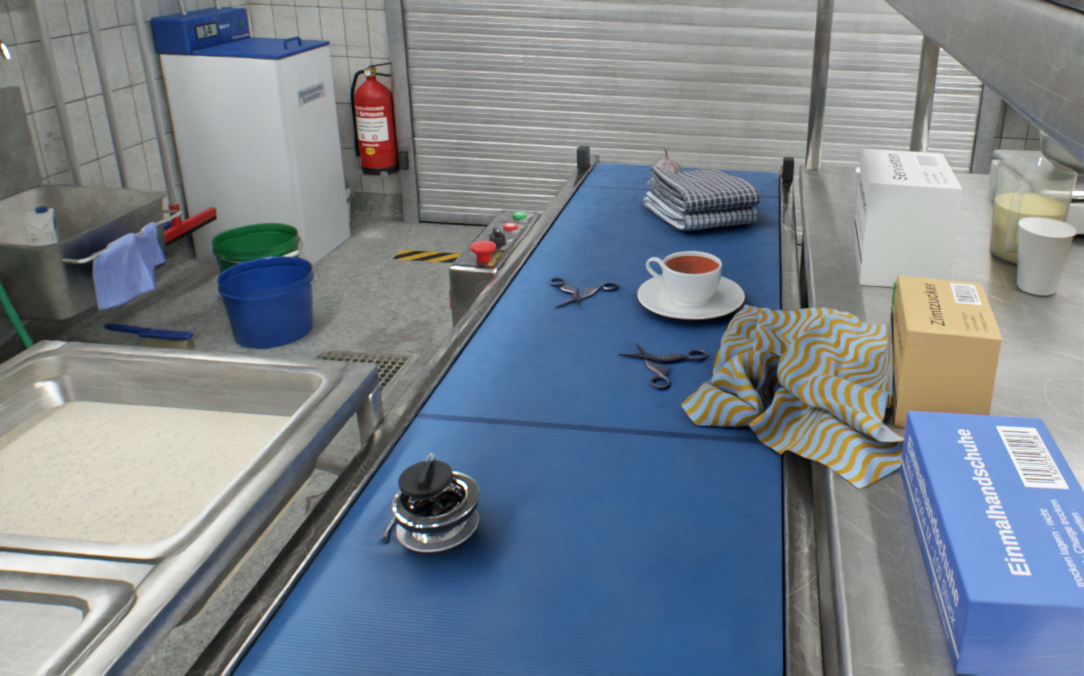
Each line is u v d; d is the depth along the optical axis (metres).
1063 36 0.243
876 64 3.417
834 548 0.684
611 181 1.690
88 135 2.772
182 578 0.586
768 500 0.791
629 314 1.142
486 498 0.780
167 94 3.079
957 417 0.747
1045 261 1.126
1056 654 0.559
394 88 3.580
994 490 0.653
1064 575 0.571
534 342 1.060
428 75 3.574
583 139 3.616
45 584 0.570
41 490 0.734
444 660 0.612
